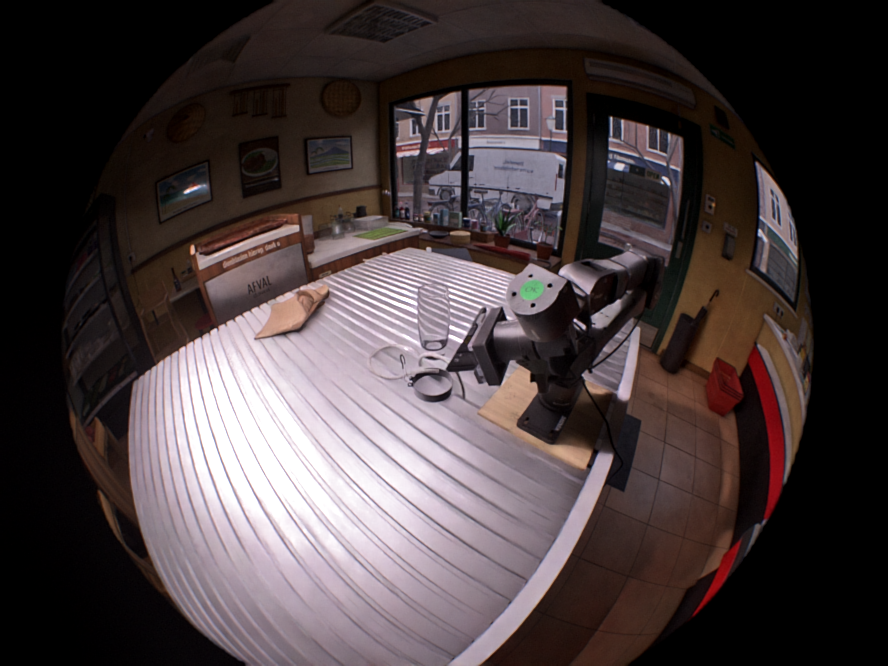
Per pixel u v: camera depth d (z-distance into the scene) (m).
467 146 2.331
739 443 0.959
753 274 0.944
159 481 0.254
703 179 1.014
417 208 5.698
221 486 0.300
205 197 1.643
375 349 0.617
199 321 1.629
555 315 0.262
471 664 0.126
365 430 0.432
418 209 5.724
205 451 0.358
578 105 1.411
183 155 1.195
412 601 0.215
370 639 0.155
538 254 2.238
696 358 1.676
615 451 0.368
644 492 0.994
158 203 1.210
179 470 0.294
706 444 1.105
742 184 0.683
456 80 1.885
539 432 0.401
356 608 0.192
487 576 0.236
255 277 0.897
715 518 0.635
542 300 0.256
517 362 0.374
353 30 0.913
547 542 0.265
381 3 0.559
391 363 0.577
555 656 0.378
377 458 0.388
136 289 1.321
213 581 0.153
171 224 1.454
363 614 0.186
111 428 0.818
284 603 0.174
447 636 0.166
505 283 0.934
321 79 1.835
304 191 2.529
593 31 0.584
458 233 2.547
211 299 0.768
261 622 0.131
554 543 0.264
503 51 1.406
